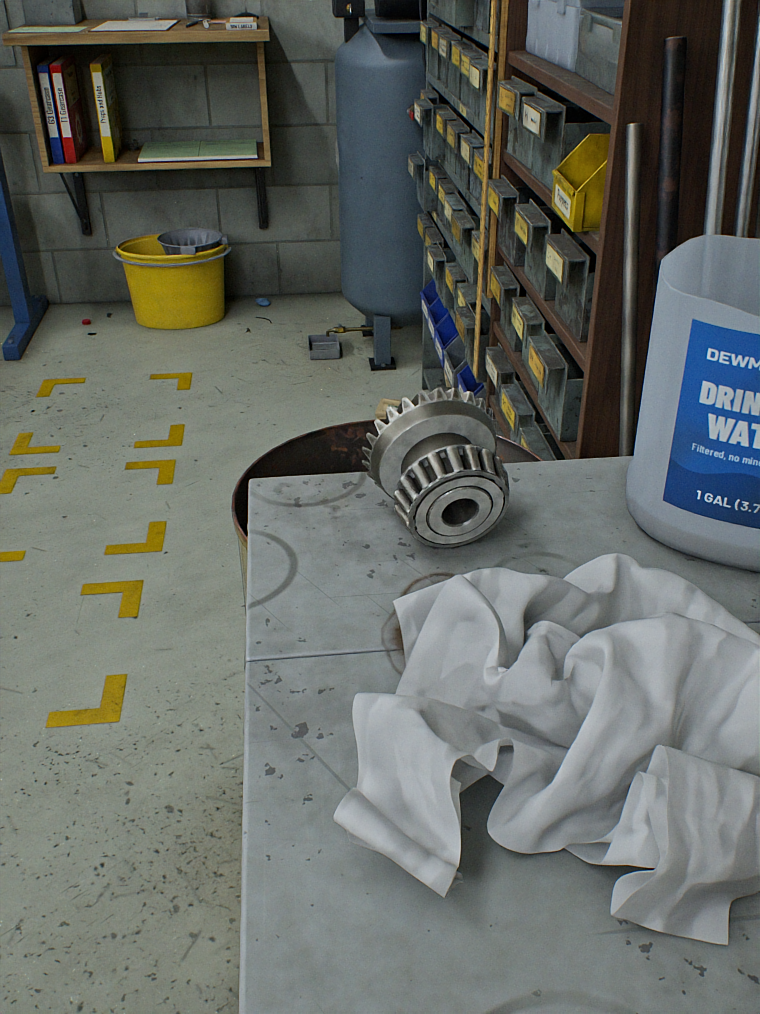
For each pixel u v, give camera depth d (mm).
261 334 3363
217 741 1712
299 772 455
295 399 2913
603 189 1228
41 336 3356
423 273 2790
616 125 1121
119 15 3161
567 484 682
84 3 3132
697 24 1074
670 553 608
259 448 2647
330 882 403
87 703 1796
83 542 2256
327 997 360
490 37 1613
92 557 2203
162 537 2270
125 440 2691
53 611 2033
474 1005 357
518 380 1906
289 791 445
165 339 3327
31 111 3279
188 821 1562
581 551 610
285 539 624
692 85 1107
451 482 571
